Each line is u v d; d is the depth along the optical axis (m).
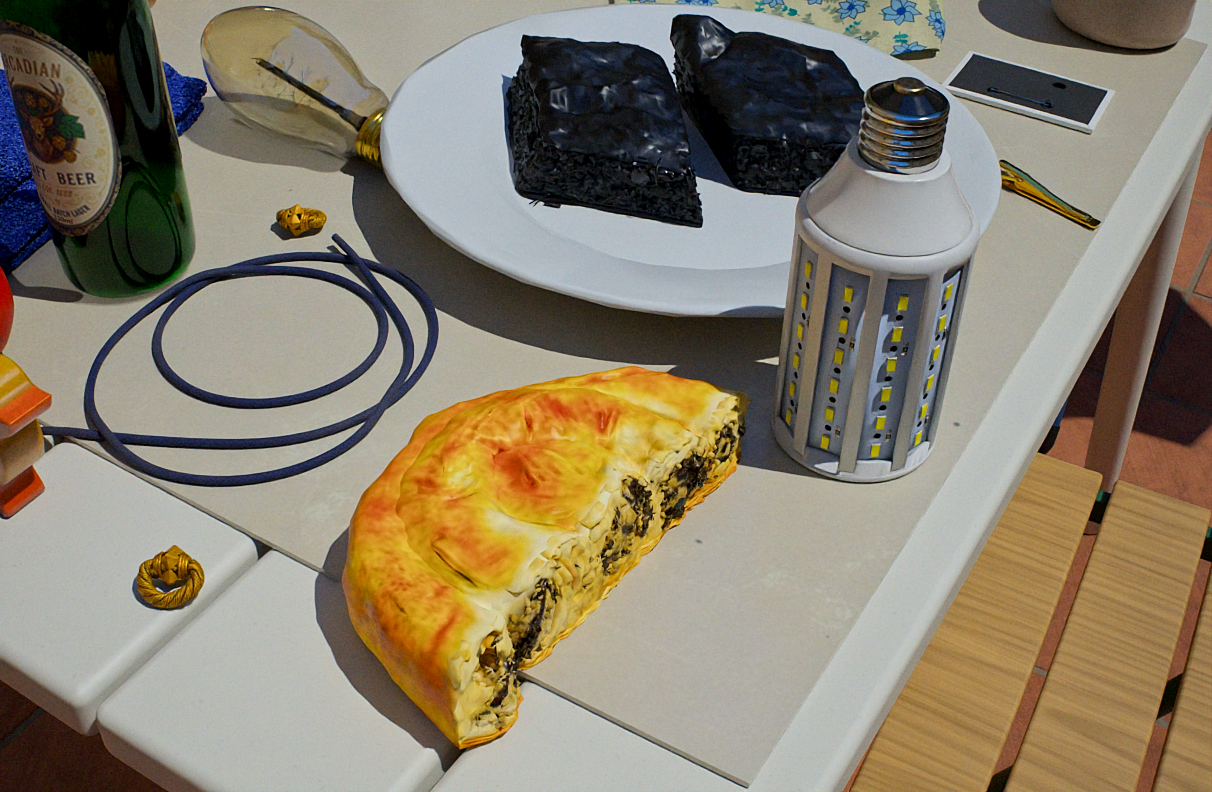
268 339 0.543
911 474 0.493
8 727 1.268
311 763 0.397
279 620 0.437
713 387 0.483
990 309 0.570
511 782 0.394
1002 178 0.647
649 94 0.606
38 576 0.448
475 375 0.529
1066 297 0.583
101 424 0.492
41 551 0.456
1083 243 0.610
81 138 0.506
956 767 0.726
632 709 0.412
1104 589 0.825
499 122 0.645
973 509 0.484
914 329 0.450
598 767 0.399
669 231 0.591
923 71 0.733
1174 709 0.759
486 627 0.393
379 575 0.408
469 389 0.523
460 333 0.548
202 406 0.511
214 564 0.455
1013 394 0.532
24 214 0.587
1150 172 0.666
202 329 0.547
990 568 0.837
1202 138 0.713
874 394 0.466
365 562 0.413
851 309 0.448
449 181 0.589
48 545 0.458
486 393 0.521
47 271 0.575
